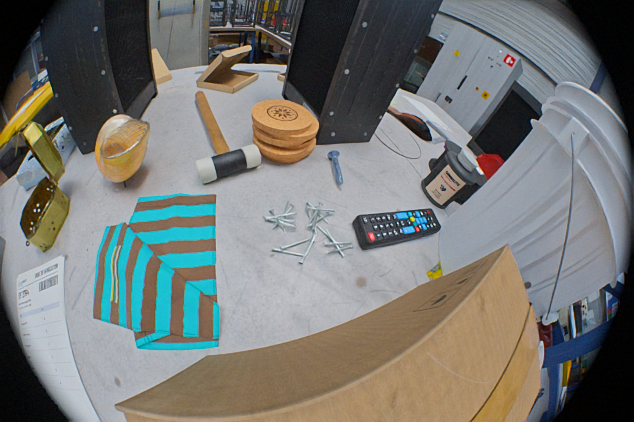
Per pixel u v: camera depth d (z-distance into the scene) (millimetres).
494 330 62
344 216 274
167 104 336
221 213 226
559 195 79
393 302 189
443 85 2289
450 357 52
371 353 65
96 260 126
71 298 82
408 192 352
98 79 125
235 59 457
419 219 283
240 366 87
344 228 262
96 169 191
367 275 227
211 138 274
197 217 211
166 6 481
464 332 60
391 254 255
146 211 191
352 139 386
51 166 84
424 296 137
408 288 228
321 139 348
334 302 198
